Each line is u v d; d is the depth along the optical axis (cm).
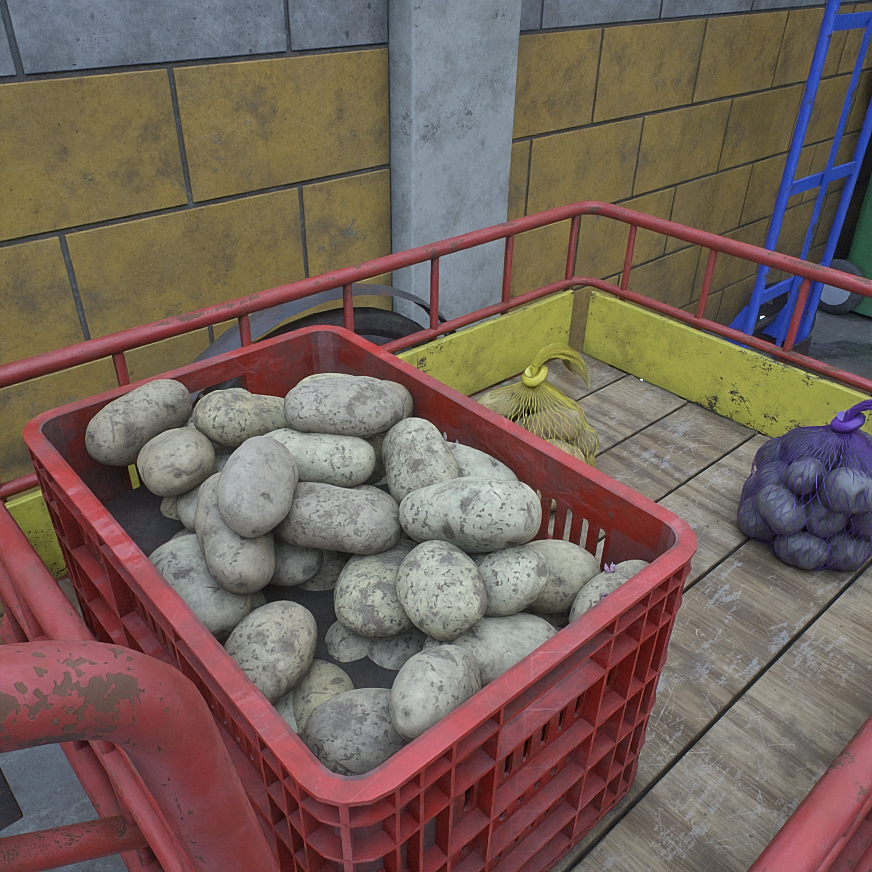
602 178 187.2
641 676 64.1
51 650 18.9
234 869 26.3
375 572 60.1
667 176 205.3
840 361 256.3
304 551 64.4
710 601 98.1
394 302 158.7
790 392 124.3
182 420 77.3
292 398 69.5
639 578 56.6
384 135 139.9
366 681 60.5
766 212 251.6
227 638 63.0
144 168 114.2
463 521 57.7
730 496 116.3
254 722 45.9
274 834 51.7
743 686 87.3
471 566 56.2
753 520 105.6
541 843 64.4
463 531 58.0
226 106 118.4
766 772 78.2
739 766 78.7
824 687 87.2
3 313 109.7
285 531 61.5
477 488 57.9
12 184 103.6
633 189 197.9
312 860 47.7
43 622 55.4
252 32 116.3
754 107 219.5
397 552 62.8
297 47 122.0
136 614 66.3
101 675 19.4
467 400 77.4
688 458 124.6
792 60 222.4
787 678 88.1
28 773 128.0
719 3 188.7
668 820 73.8
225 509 56.5
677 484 118.8
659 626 60.5
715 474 121.0
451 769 46.6
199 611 59.4
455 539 59.3
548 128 167.4
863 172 289.9
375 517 61.2
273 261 135.7
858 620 95.8
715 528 110.0
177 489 68.0
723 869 70.1
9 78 98.7
